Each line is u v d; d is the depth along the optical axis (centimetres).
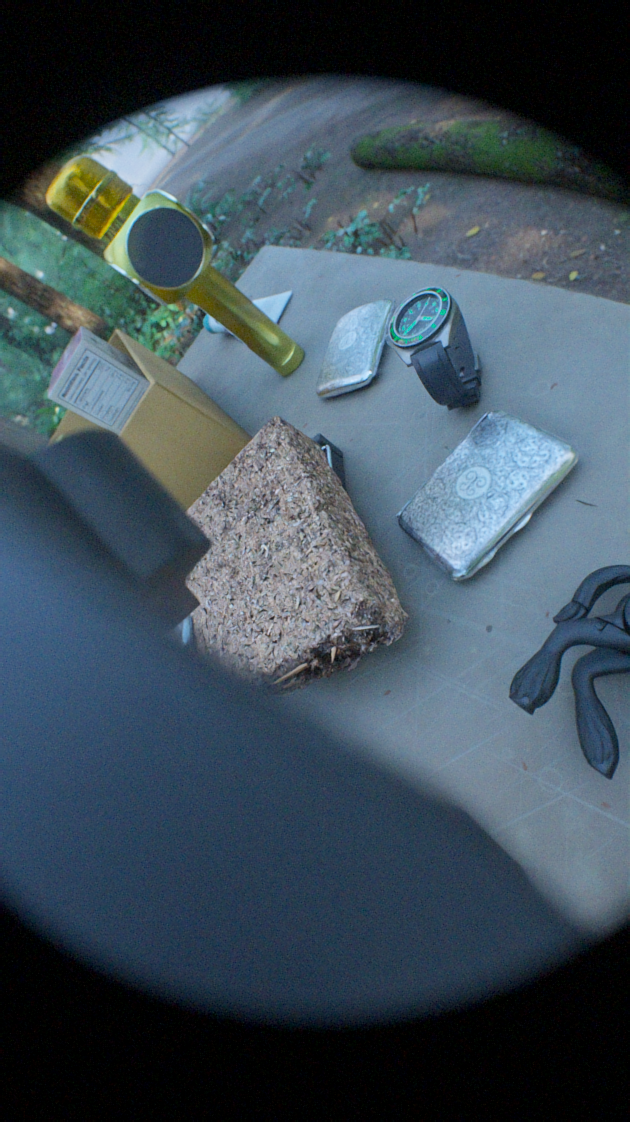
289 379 43.5
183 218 29.8
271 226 379.2
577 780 16.1
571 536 19.7
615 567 16.4
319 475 24.3
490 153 164.0
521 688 15.0
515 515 20.5
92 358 42.7
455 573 21.8
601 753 14.3
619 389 20.3
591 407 21.1
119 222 28.9
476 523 21.5
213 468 36.7
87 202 26.8
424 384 23.8
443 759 20.1
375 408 32.7
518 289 27.1
